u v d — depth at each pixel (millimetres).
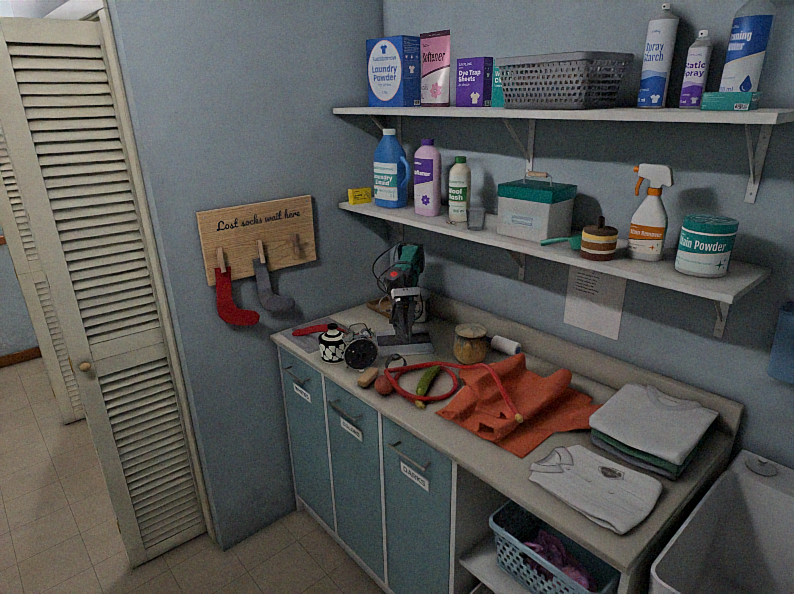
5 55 1399
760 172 1199
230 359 1935
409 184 2117
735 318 1326
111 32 1472
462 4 1697
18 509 2401
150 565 2101
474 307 2011
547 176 1475
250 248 1850
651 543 1084
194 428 1983
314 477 2117
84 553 2162
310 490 2186
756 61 1088
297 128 1865
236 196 1779
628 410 1382
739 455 1354
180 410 2011
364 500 1833
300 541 2202
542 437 1383
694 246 1162
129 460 1953
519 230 1512
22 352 3739
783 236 1202
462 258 2001
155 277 1780
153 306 1843
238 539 2193
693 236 1159
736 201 1255
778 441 1325
